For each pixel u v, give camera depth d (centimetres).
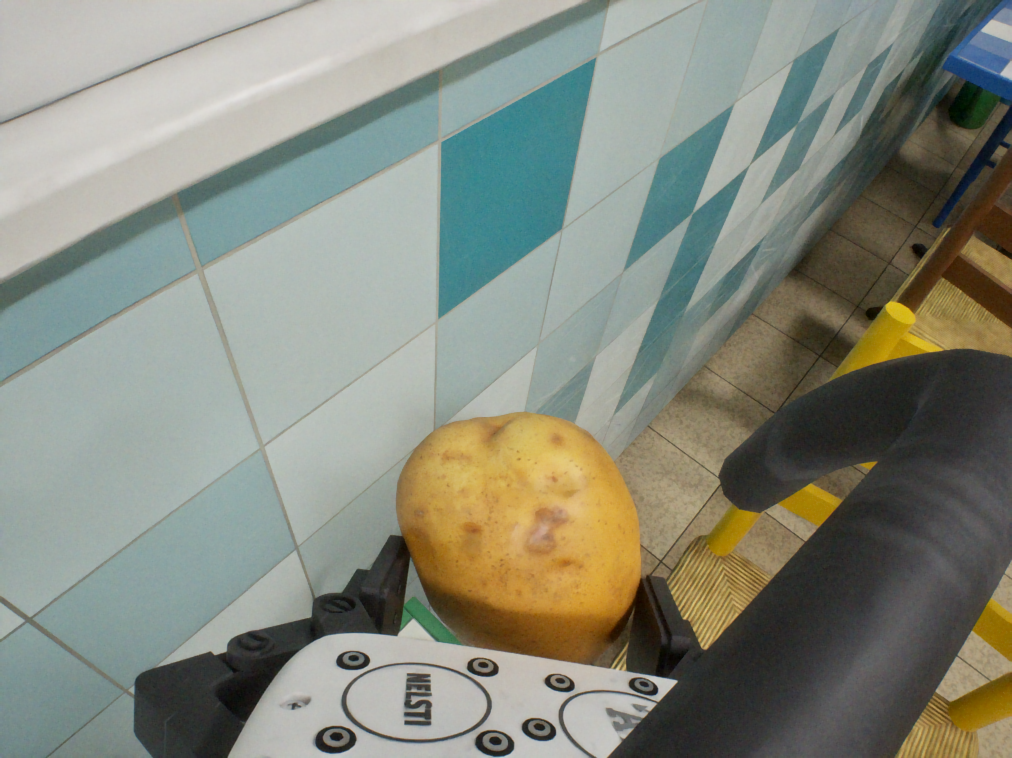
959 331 120.2
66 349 27.4
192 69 26.0
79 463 31.4
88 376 29.1
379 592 17.9
